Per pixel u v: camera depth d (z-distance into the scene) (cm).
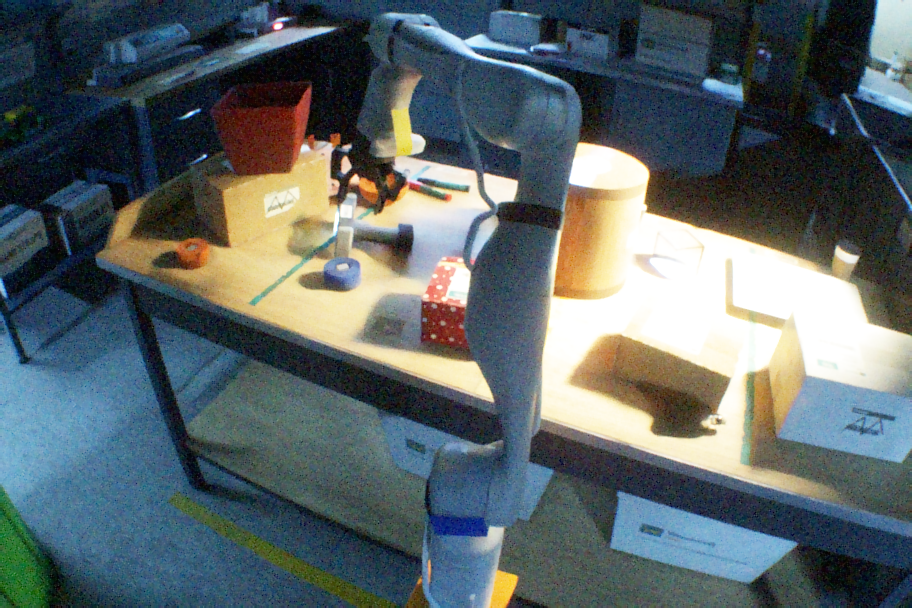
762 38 455.0
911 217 166.4
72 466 181.8
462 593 77.7
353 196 136.5
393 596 156.8
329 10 377.7
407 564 165.5
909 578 83.7
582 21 284.3
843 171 268.1
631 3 301.1
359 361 106.3
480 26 345.1
